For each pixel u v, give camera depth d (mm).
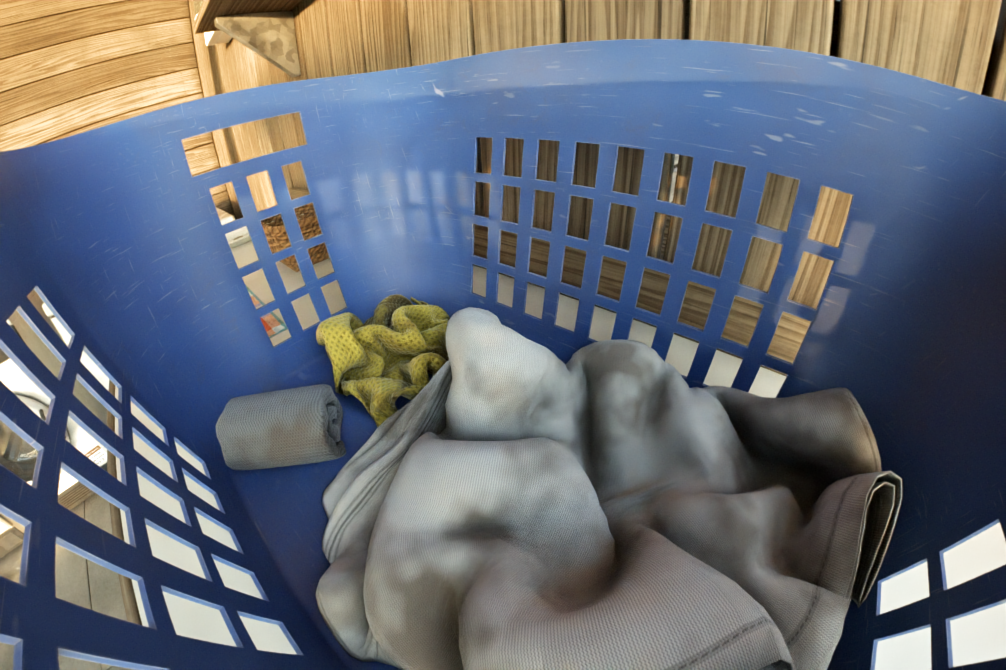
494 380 189
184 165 209
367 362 297
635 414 197
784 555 112
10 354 59
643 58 190
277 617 117
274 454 204
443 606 123
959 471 84
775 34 183
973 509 67
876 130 119
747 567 102
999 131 68
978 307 91
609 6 252
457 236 356
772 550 117
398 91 314
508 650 85
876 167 126
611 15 256
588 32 278
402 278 387
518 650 84
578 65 219
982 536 106
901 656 80
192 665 53
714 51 162
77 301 129
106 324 153
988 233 83
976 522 63
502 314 351
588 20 271
